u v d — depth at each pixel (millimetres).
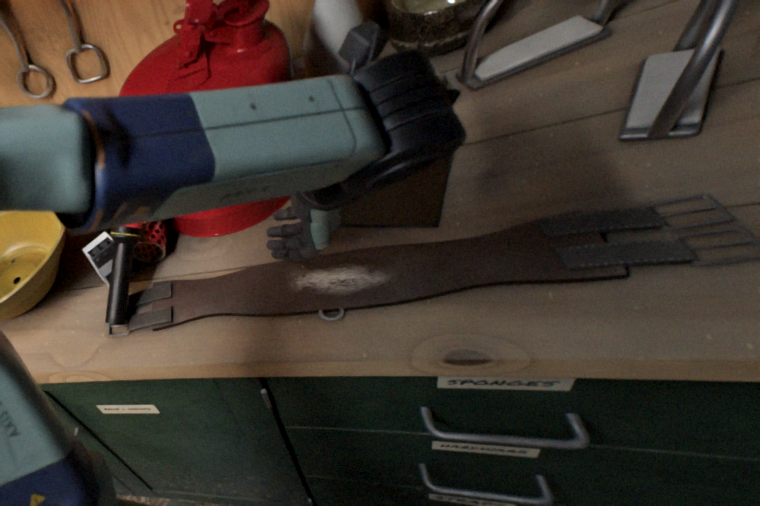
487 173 663
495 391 629
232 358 646
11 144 237
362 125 341
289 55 648
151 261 795
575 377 545
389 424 750
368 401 705
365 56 451
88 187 261
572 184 618
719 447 644
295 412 775
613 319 529
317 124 328
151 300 737
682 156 597
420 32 770
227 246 756
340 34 767
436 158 379
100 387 817
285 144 314
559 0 778
